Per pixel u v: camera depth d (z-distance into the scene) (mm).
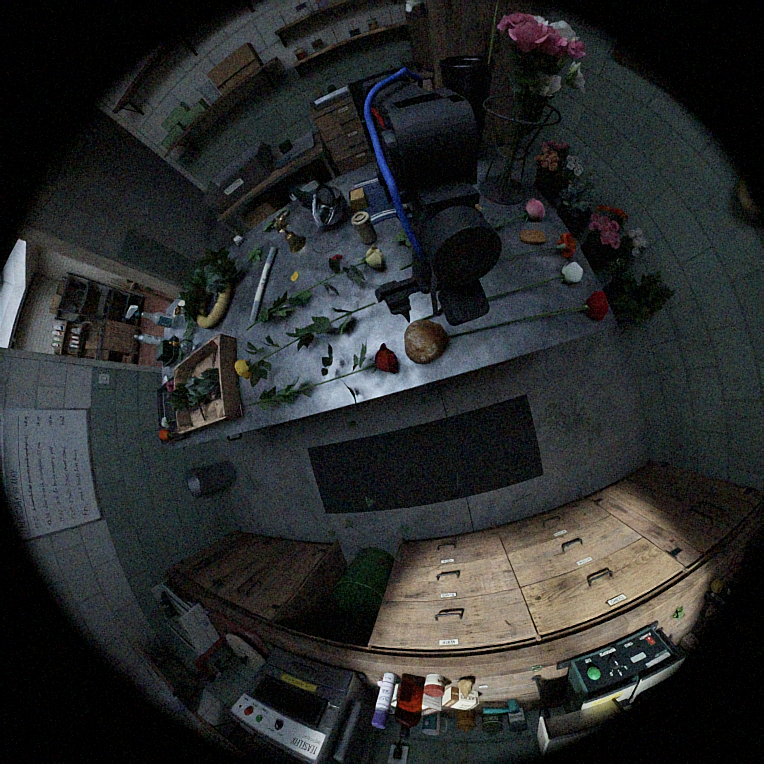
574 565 542
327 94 719
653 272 628
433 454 1278
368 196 534
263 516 1577
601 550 529
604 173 617
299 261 569
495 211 436
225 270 561
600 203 766
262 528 1574
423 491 1268
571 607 375
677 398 638
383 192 523
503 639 376
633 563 376
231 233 2143
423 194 127
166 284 1486
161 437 651
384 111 91
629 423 949
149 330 2730
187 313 599
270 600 716
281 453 1562
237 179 993
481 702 263
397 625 553
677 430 642
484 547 914
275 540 1392
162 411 726
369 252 444
